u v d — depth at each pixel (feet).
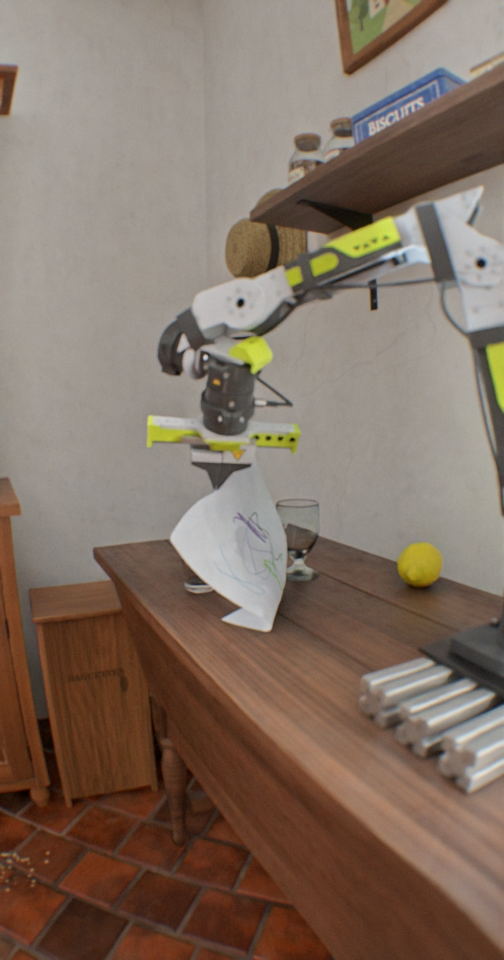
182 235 6.003
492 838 0.963
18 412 5.434
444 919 0.837
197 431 2.094
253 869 3.508
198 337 1.891
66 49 5.094
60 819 4.057
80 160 5.388
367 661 1.959
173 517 6.296
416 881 0.916
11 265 5.230
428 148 2.412
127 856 3.649
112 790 4.382
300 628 2.319
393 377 3.551
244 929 2.904
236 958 2.686
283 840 1.920
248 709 1.663
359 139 2.692
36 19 4.880
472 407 2.954
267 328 1.910
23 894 3.121
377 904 1.269
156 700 3.618
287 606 2.591
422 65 2.828
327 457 4.323
